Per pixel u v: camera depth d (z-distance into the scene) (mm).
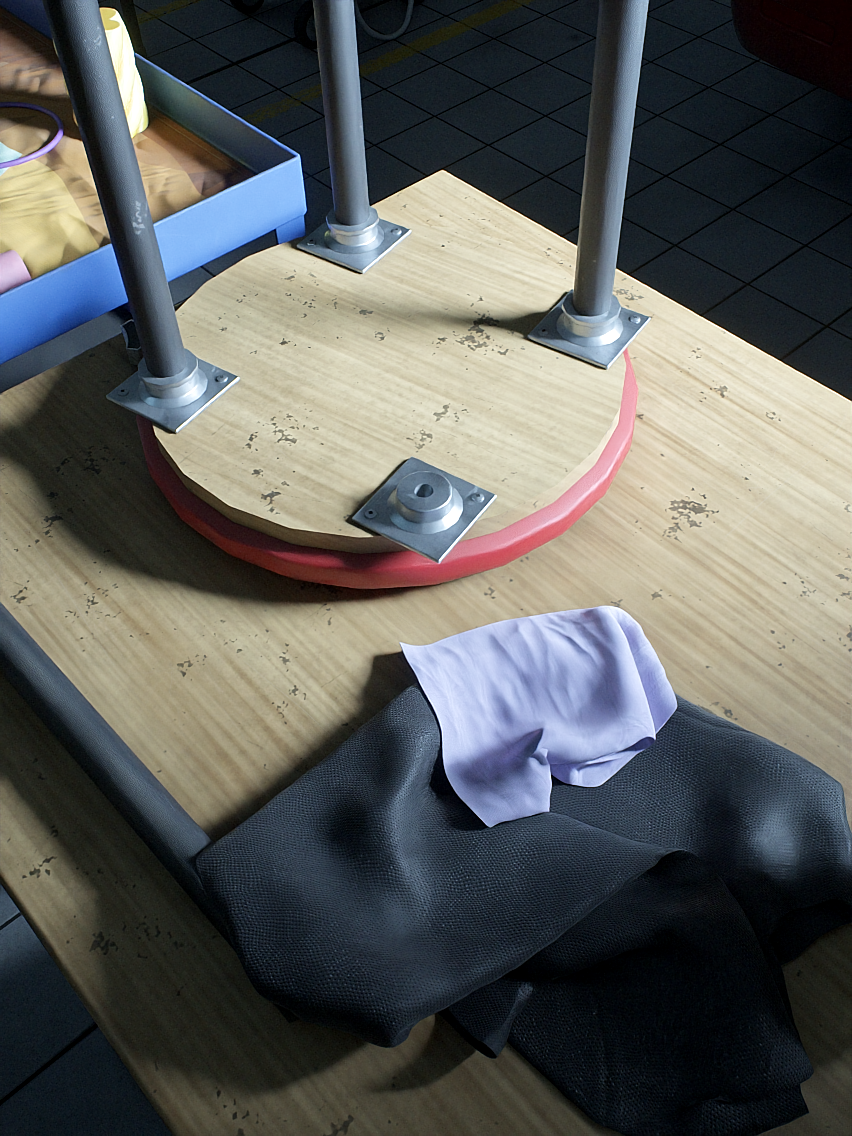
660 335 807
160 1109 481
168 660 632
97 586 669
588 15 3134
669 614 644
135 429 758
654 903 503
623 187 648
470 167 2643
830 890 520
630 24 572
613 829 555
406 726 566
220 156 1065
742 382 772
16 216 1007
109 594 665
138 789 549
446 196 932
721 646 629
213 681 622
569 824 539
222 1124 476
